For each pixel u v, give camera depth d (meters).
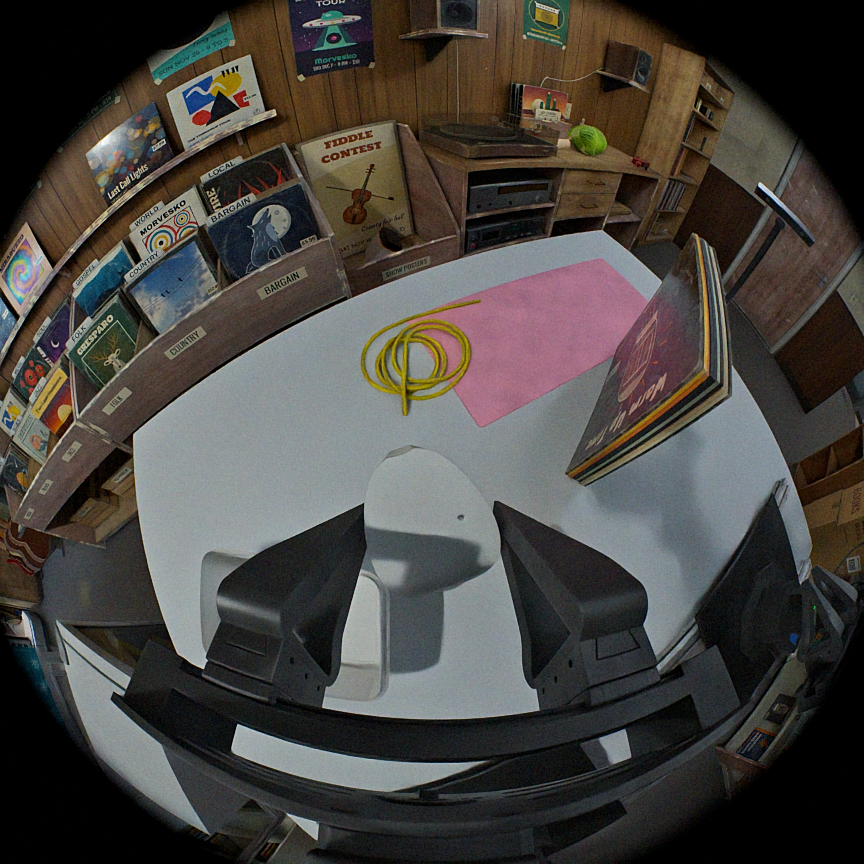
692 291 0.228
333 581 0.100
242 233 0.669
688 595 0.372
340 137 0.777
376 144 0.866
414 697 0.344
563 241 0.710
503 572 0.416
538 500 0.455
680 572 0.391
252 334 0.825
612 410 0.380
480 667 0.362
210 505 0.455
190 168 0.559
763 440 0.475
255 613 0.055
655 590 0.385
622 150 1.245
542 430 0.497
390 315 0.595
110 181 0.327
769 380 1.447
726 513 0.421
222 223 0.606
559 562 0.076
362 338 0.575
